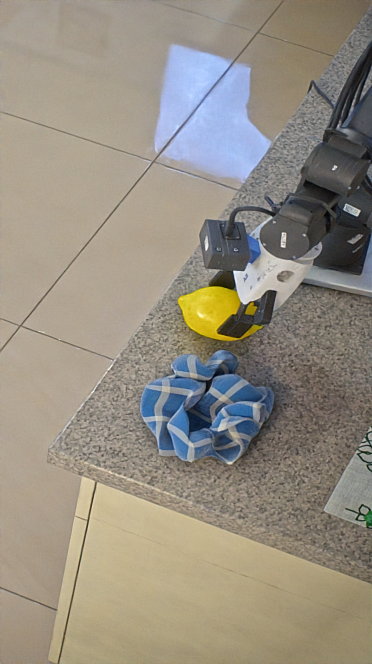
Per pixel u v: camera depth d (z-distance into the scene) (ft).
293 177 6.768
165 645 6.870
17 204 10.525
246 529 5.520
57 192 10.622
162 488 5.583
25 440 9.139
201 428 5.771
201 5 12.207
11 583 8.438
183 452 5.603
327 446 5.741
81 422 5.782
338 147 5.354
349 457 5.707
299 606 5.952
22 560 8.548
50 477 8.958
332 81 7.254
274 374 5.979
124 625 6.881
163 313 6.179
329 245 6.241
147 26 11.976
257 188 6.709
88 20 11.998
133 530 6.039
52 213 10.478
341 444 5.749
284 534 5.456
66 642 7.381
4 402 9.333
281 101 11.407
